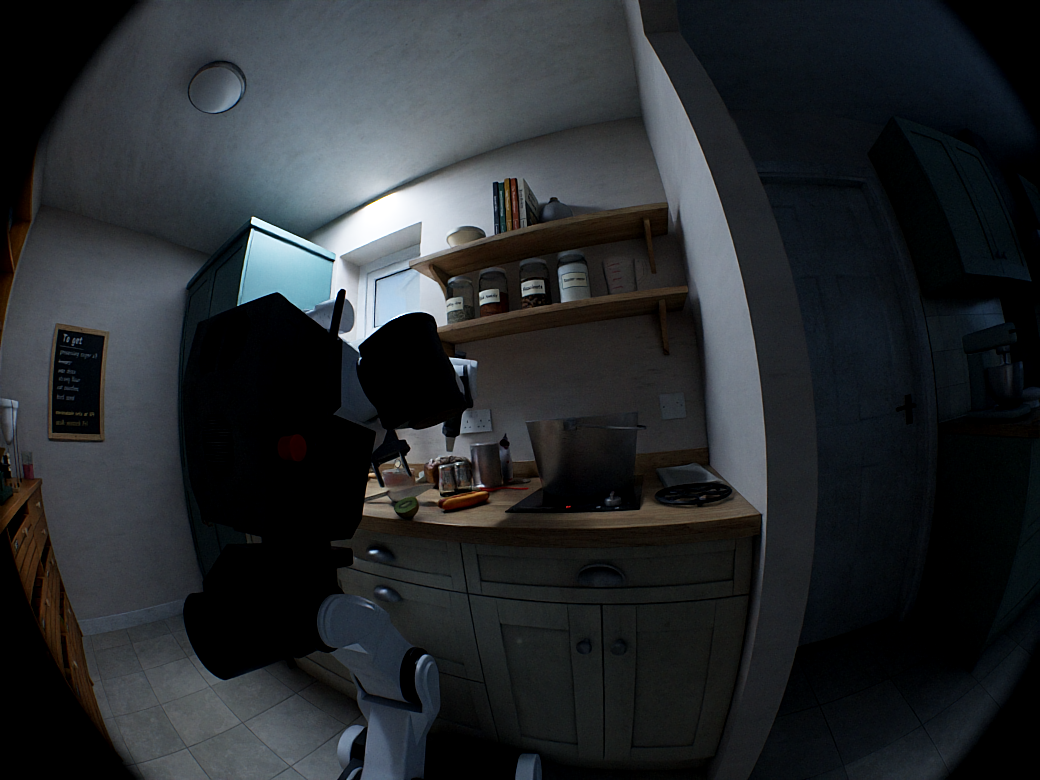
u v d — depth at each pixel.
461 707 0.721
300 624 0.330
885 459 0.934
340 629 0.378
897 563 0.851
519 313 1.131
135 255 1.011
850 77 0.658
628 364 1.218
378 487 1.187
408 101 1.046
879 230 0.946
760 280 0.519
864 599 0.889
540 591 0.671
